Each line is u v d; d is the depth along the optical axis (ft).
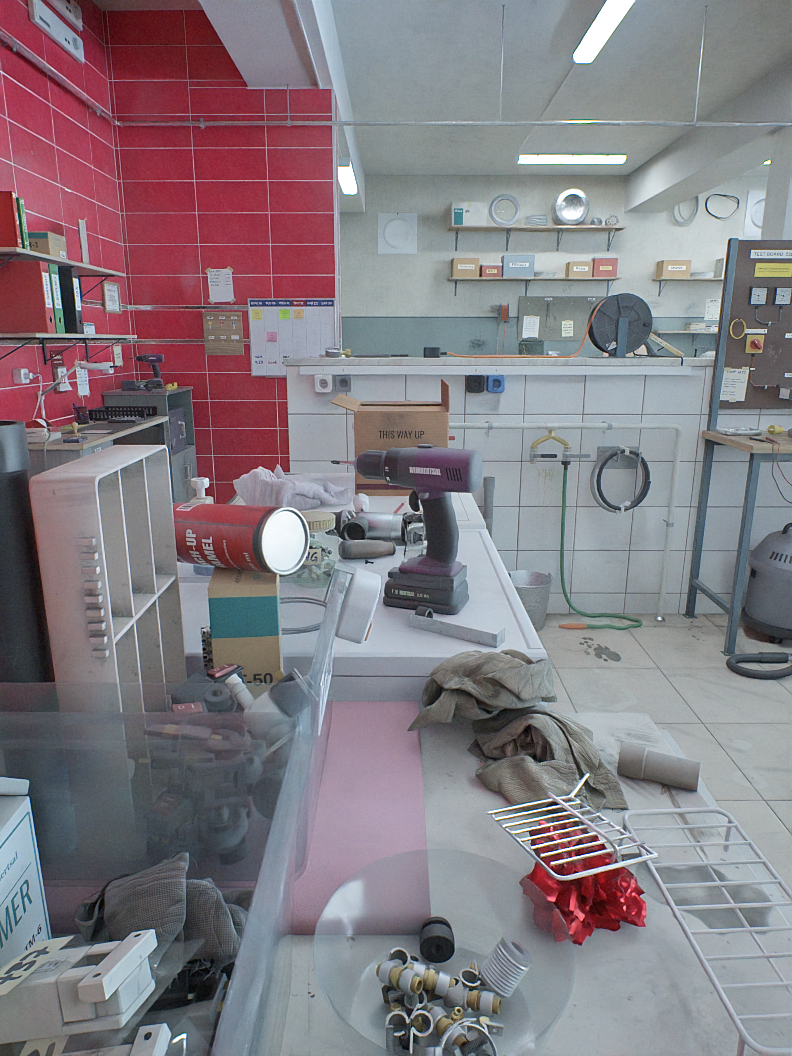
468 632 2.972
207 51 14.998
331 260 16.088
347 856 1.964
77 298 11.659
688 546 10.319
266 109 15.285
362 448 5.652
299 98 15.228
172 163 15.570
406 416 5.584
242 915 1.458
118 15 14.827
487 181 29.729
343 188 24.071
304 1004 1.595
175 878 1.439
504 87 19.380
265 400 16.922
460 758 2.539
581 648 9.417
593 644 9.541
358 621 2.391
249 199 15.758
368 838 2.035
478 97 20.185
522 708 2.596
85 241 12.677
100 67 14.761
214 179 15.654
